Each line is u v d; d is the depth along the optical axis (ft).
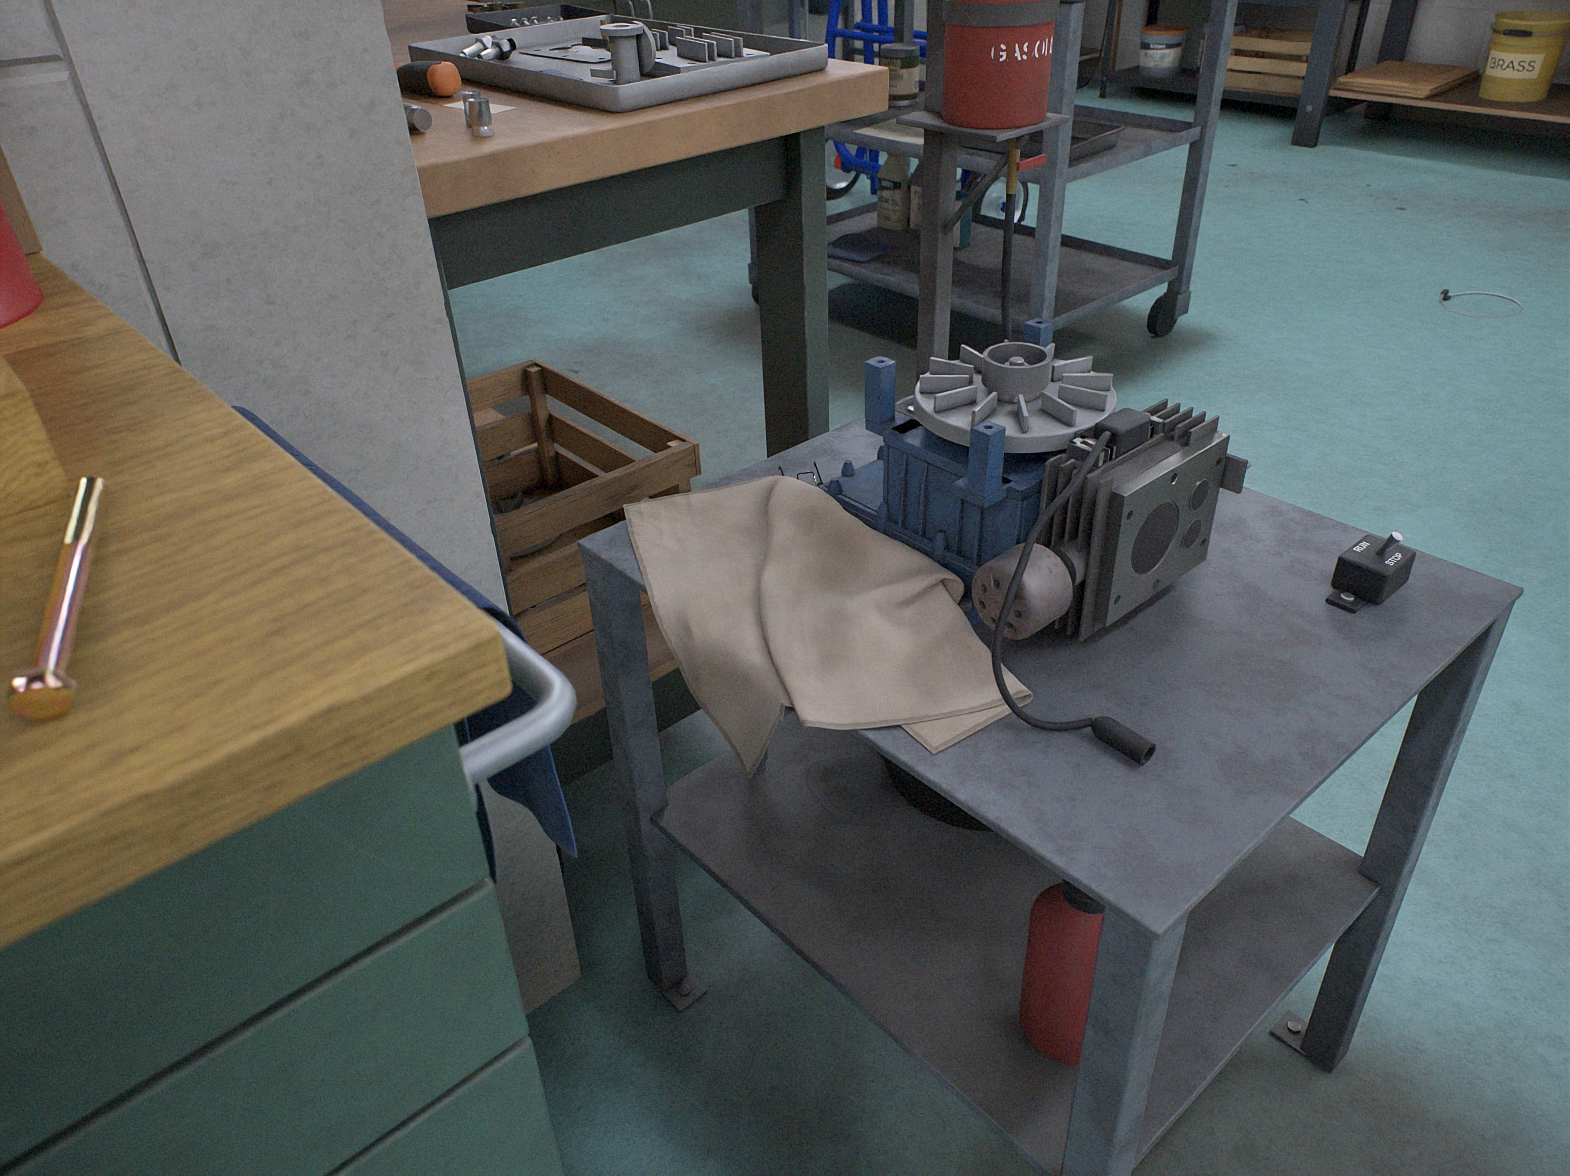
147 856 1.041
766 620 2.931
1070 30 7.208
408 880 1.387
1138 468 2.738
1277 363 9.132
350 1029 1.420
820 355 4.711
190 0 2.379
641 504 3.550
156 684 1.134
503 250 3.679
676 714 5.115
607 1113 4.004
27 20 2.222
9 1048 1.134
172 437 1.601
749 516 3.457
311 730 1.101
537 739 1.538
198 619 1.226
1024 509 2.802
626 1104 4.029
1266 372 8.996
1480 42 14.693
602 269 11.637
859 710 2.665
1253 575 3.115
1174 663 2.806
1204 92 8.578
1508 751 5.369
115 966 1.174
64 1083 1.189
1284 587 3.062
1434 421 8.193
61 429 1.633
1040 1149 2.904
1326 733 2.580
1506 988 4.317
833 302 10.634
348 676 1.134
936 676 2.777
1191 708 2.665
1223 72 8.512
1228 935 3.430
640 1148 3.895
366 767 1.281
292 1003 1.350
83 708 1.107
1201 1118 3.924
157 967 1.207
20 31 2.221
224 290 2.634
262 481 1.484
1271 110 16.451
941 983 3.319
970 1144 3.869
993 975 3.336
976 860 3.702
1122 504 2.646
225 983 1.271
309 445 2.907
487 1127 1.673
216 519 1.405
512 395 5.891
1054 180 7.701
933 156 3.566
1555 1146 3.821
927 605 2.940
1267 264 11.074
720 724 2.934
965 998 3.275
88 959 1.152
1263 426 8.224
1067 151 7.660
